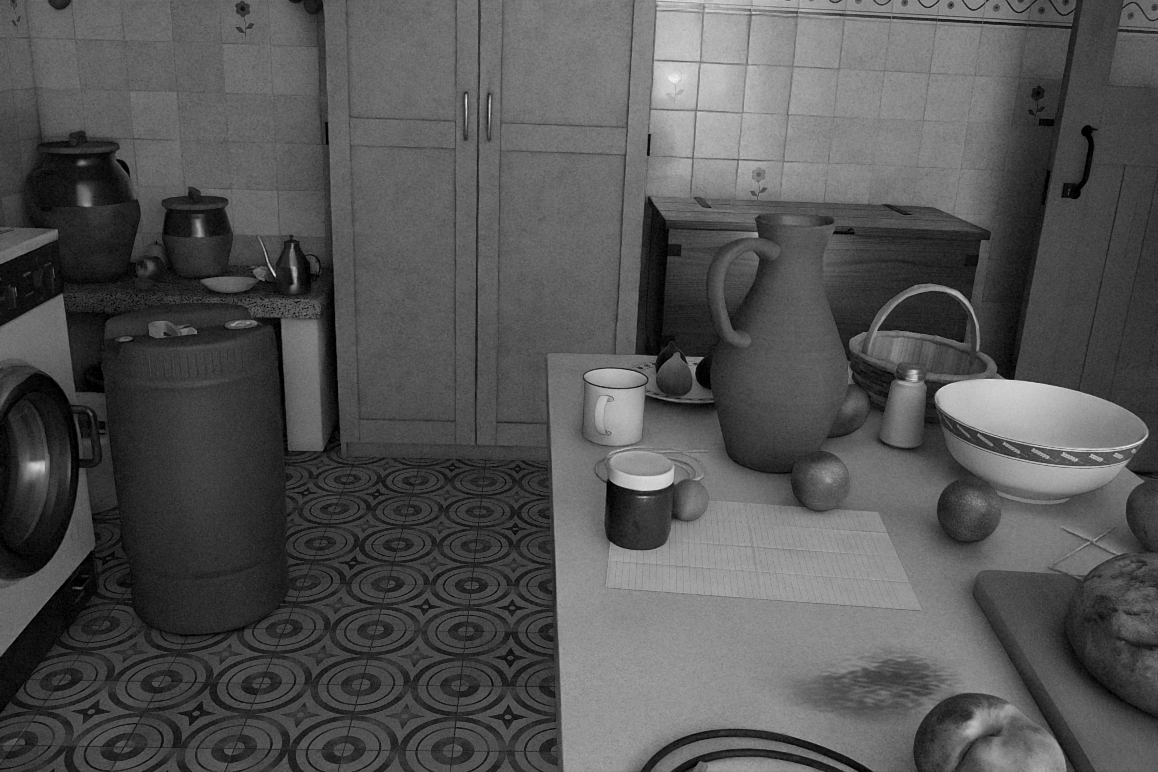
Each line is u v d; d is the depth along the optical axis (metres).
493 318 2.967
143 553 2.106
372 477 2.989
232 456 2.061
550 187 2.856
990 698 0.683
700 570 0.994
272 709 1.950
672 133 3.267
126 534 2.129
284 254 2.969
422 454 3.134
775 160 3.309
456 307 2.951
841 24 3.177
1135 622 0.764
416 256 2.904
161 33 3.097
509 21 2.705
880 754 0.743
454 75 2.745
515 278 2.938
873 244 2.918
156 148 3.210
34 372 1.878
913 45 3.207
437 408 3.060
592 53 2.742
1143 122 2.877
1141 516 1.038
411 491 2.909
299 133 3.215
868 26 3.183
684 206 3.093
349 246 2.878
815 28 3.178
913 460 1.287
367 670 2.084
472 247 2.895
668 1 3.133
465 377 3.023
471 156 2.811
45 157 2.916
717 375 1.214
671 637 0.881
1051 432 1.283
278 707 1.957
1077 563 1.039
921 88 3.253
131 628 2.188
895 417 1.312
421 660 2.126
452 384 3.037
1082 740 0.732
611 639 0.874
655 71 3.201
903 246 2.924
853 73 3.229
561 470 1.213
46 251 1.992
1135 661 0.753
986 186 3.367
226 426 2.036
